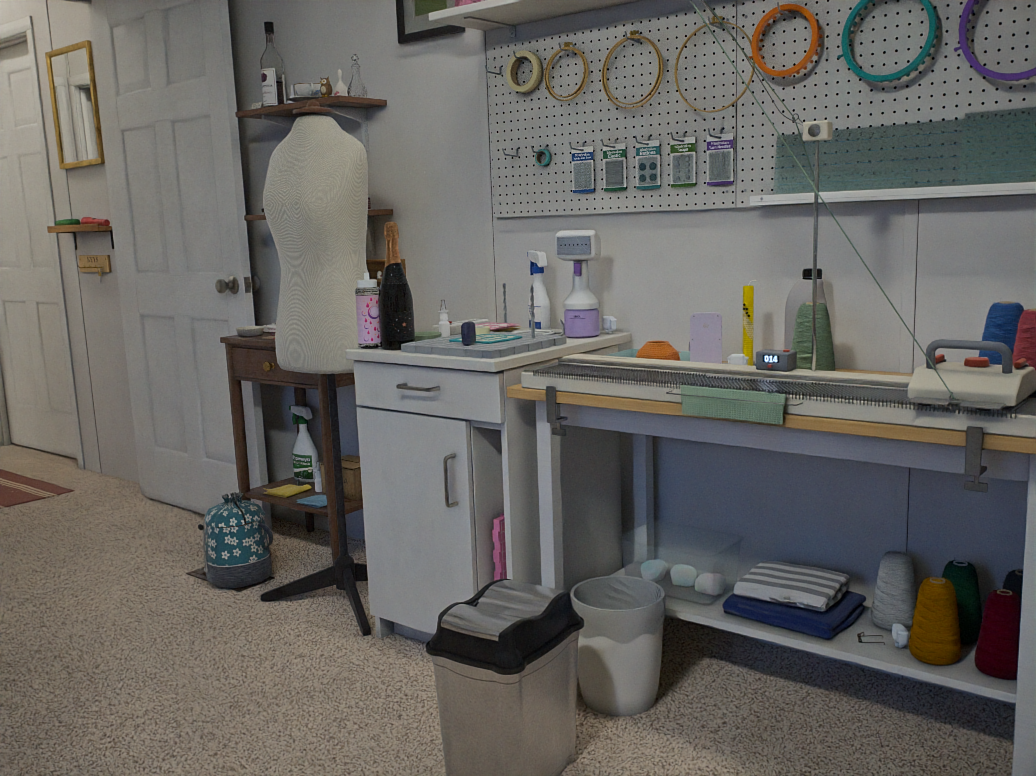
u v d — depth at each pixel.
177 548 3.508
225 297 3.537
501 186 2.845
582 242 2.494
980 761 1.984
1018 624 1.921
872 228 2.222
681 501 2.657
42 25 4.340
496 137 2.827
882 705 2.215
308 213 2.598
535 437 2.357
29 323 5.013
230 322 3.541
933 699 2.239
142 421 4.081
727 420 1.885
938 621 1.994
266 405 3.759
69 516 3.963
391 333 2.452
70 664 2.596
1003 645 1.928
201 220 3.564
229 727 2.228
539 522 2.399
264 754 2.116
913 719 2.161
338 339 2.656
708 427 2.015
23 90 4.671
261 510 3.149
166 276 3.778
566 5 2.509
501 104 2.797
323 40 3.241
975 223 2.086
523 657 1.830
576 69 2.622
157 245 3.789
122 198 3.901
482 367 2.232
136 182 3.817
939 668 2.000
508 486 2.293
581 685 2.264
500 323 2.756
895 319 2.223
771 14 2.220
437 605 2.484
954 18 2.030
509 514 2.305
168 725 2.262
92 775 2.062
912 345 2.204
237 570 3.058
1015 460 1.657
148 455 4.093
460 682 1.870
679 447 2.634
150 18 3.569
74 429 4.741
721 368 2.058
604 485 2.613
